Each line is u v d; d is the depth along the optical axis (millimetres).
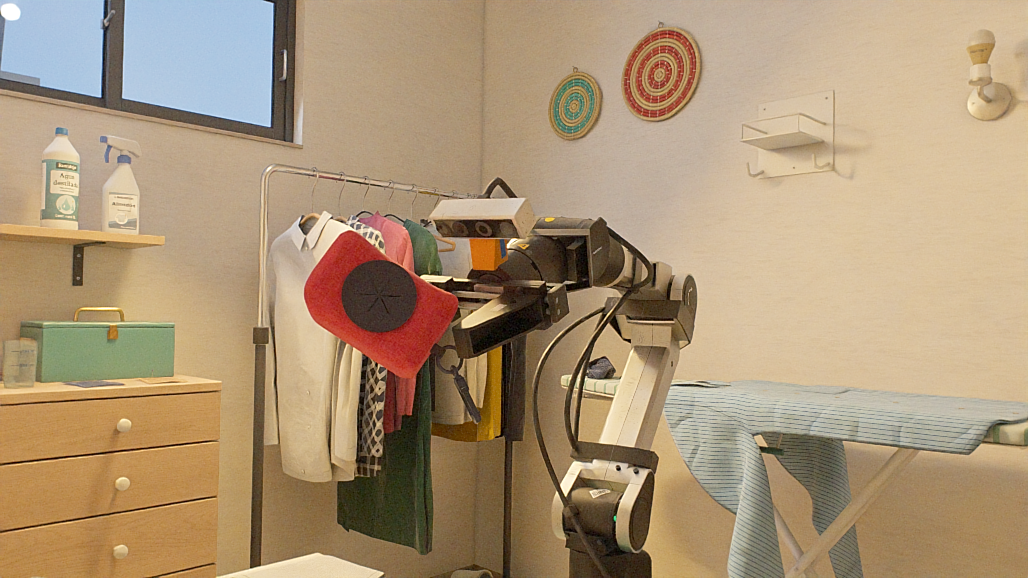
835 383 2066
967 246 1852
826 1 2111
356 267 548
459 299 680
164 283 2197
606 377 2130
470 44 3037
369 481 2418
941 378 1885
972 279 1843
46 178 1855
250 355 2382
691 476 2369
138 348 1906
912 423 1404
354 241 555
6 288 1923
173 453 1781
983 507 1814
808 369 2119
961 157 1866
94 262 2067
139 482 1727
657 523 2451
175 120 2284
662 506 2440
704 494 2336
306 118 2521
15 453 1557
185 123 2229
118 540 1696
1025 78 1777
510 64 2978
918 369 1922
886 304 1980
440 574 2922
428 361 2252
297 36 2547
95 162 2069
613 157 2614
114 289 2103
